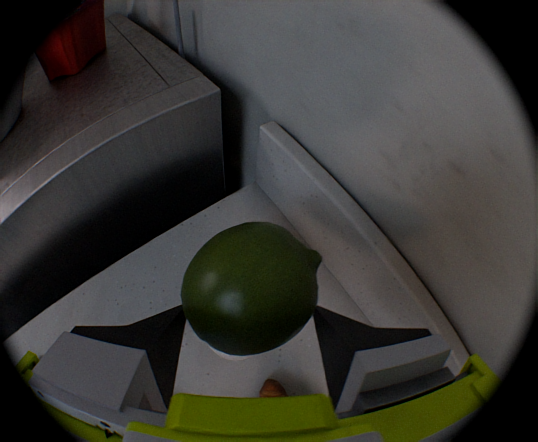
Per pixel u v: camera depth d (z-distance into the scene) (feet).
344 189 0.656
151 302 0.711
